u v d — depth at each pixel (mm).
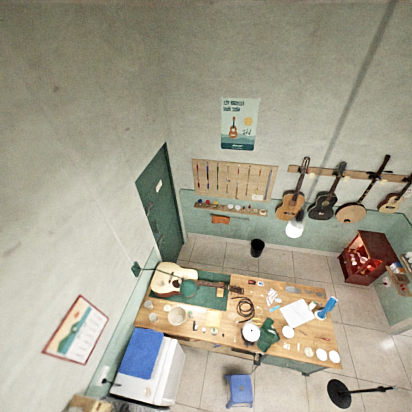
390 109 1852
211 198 3081
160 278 2244
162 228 2648
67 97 999
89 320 1355
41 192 929
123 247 1662
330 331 1946
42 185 930
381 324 2751
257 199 2904
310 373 2261
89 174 1207
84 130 1127
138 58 1549
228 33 1684
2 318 836
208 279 2348
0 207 779
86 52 1077
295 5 1503
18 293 885
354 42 1585
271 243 3585
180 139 2473
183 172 2827
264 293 2224
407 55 1581
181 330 1973
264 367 2435
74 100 1040
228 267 3410
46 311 1033
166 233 2822
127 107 1492
